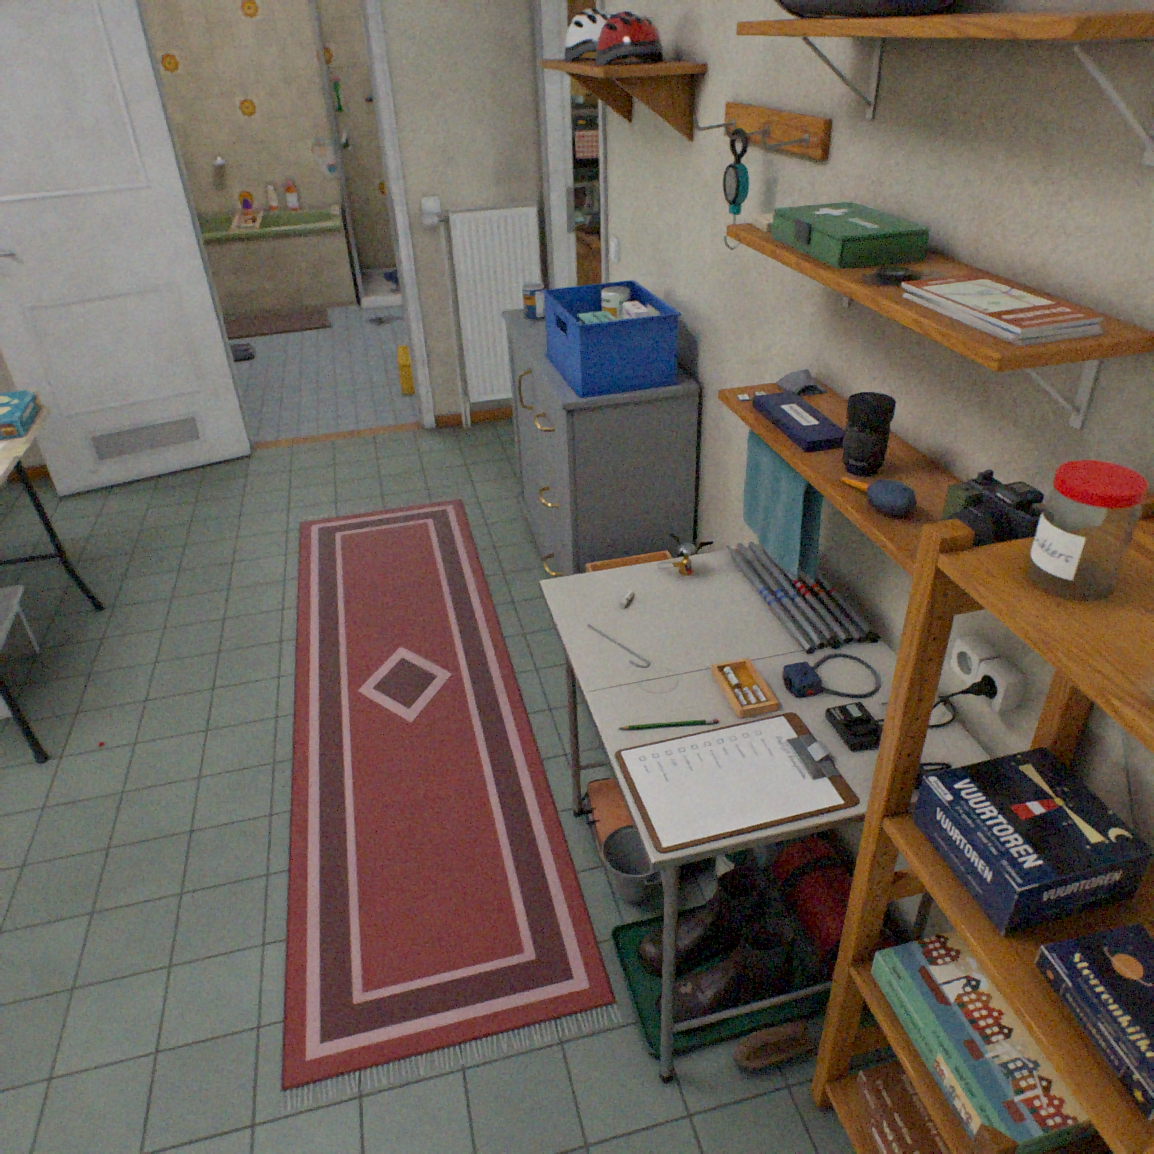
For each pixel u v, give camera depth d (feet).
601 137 9.867
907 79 4.606
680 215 8.059
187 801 7.783
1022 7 3.781
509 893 6.828
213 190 21.591
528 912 6.677
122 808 7.739
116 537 11.924
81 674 9.387
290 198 21.928
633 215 9.384
